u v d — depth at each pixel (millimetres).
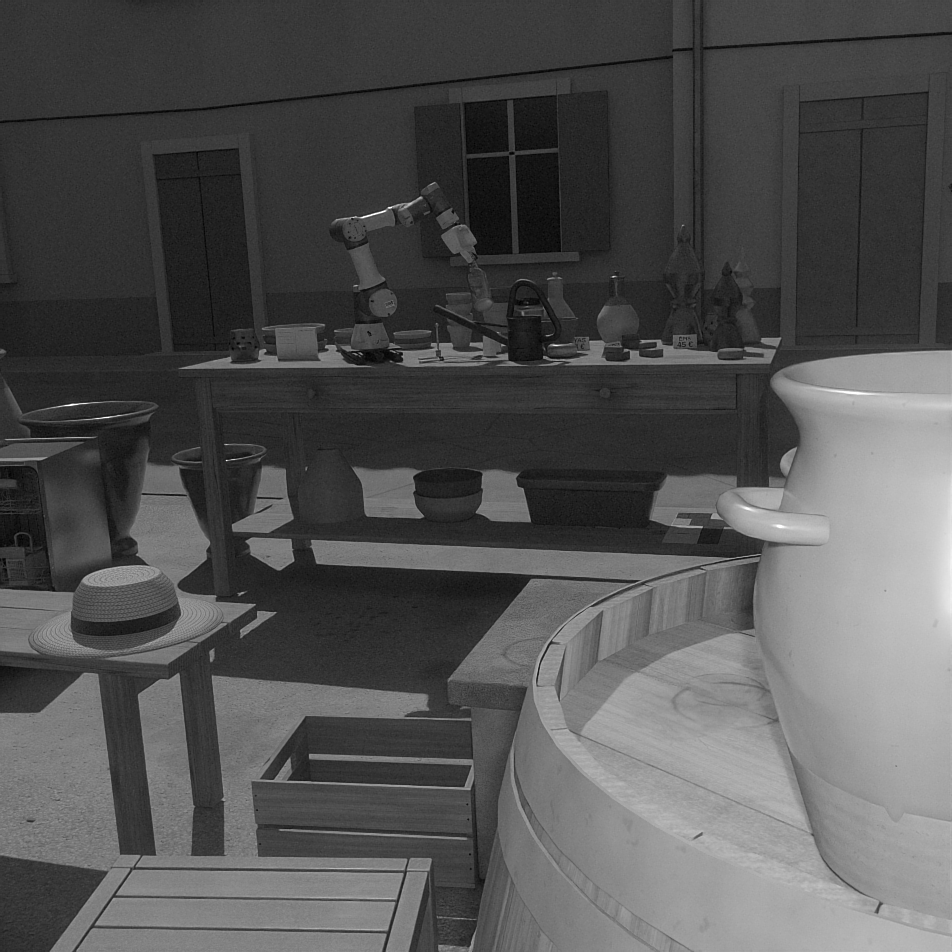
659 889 531
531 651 2074
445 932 1943
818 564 505
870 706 485
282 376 3561
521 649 2087
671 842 530
